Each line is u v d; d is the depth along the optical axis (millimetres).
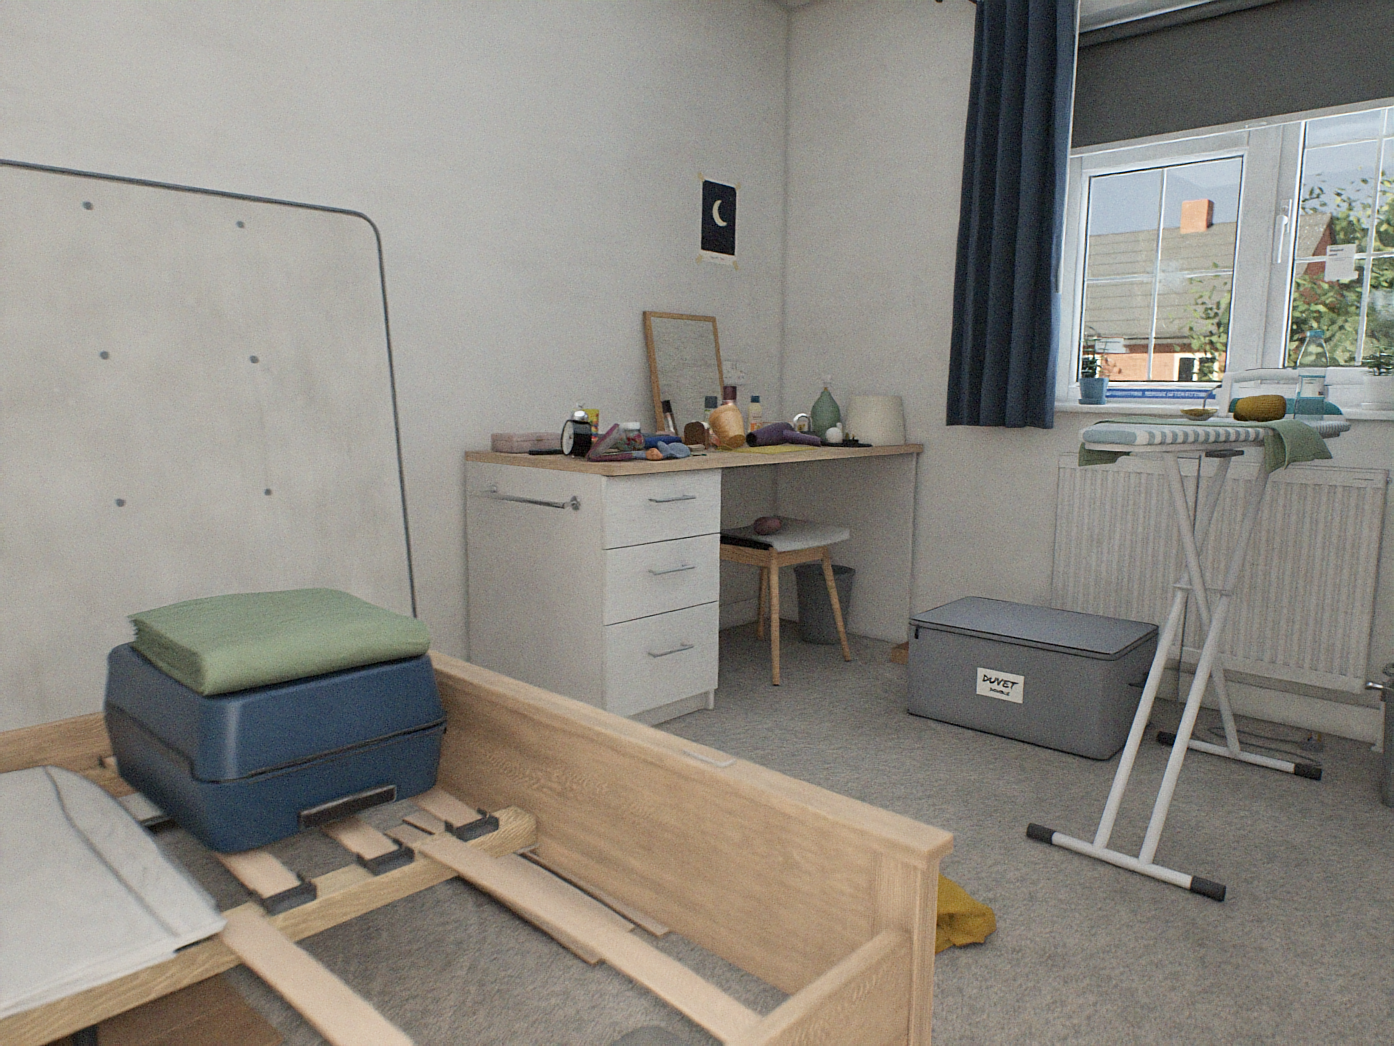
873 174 3586
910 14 3425
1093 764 2493
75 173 1952
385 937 1682
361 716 1457
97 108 2146
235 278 2162
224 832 1339
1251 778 2413
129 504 2006
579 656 2612
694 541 2737
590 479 2513
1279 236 2849
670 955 1637
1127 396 3229
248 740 1338
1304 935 1717
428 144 2730
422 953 1635
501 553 2816
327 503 2302
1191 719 2035
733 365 3732
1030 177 3039
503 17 2862
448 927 1715
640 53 3255
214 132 2324
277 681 1393
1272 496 2706
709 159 3541
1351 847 2052
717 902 1281
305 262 2279
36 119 2068
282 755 1370
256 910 1260
